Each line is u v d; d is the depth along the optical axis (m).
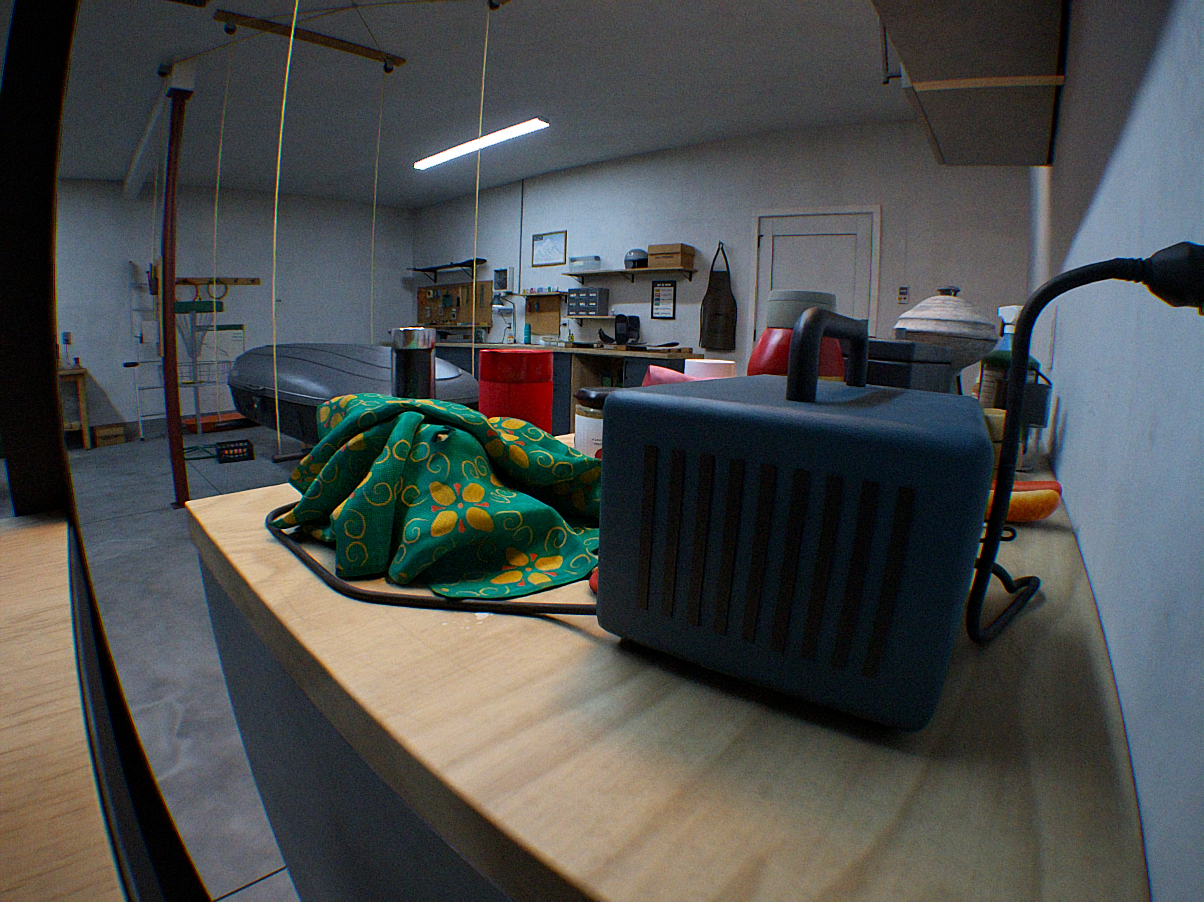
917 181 3.406
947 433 0.158
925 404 0.229
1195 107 0.149
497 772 0.171
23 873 0.059
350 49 2.667
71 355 4.366
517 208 5.974
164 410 5.241
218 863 0.845
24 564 0.175
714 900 0.122
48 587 0.162
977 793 0.149
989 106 0.763
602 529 0.241
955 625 0.162
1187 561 0.151
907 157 3.415
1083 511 0.392
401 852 0.211
